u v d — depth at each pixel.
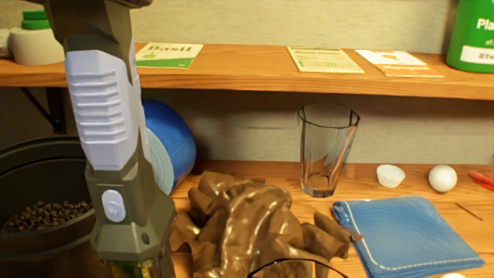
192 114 0.642
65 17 0.163
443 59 0.560
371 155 0.684
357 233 0.493
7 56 0.502
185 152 0.524
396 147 0.679
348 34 0.587
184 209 0.543
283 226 0.414
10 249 0.304
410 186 0.611
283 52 0.550
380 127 0.653
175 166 0.501
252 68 0.476
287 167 0.654
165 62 0.479
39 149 0.444
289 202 0.451
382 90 0.463
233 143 0.673
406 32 0.586
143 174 0.222
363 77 0.461
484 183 0.611
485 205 0.566
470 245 0.486
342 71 0.471
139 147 0.216
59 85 0.456
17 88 0.622
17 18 0.571
